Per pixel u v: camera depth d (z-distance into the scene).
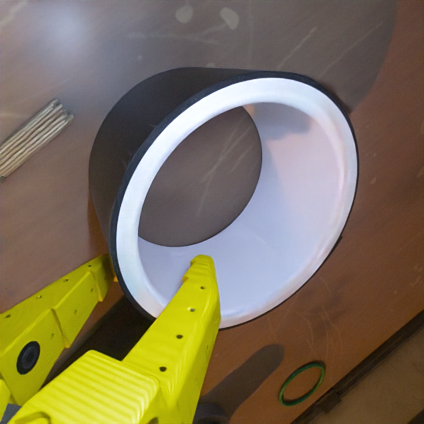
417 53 0.165
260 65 0.134
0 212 0.117
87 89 0.112
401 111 0.179
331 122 0.095
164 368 0.068
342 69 0.151
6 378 0.077
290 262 0.125
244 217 0.157
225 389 0.227
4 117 0.105
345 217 0.116
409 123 0.186
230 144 0.144
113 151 0.091
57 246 0.132
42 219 0.124
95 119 0.117
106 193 0.087
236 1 0.119
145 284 0.093
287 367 0.249
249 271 0.133
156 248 0.143
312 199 0.124
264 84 0.081
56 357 0.094
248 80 0.079
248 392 0.241
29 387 0.084
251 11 0.123
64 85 0.108
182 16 0.114
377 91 0.165
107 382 0.053
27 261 0.129
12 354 0.078
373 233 0.218
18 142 0.105
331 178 0.112
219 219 0.159
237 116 0.139
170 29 0.114
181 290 0.093
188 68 0.113
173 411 0.060
